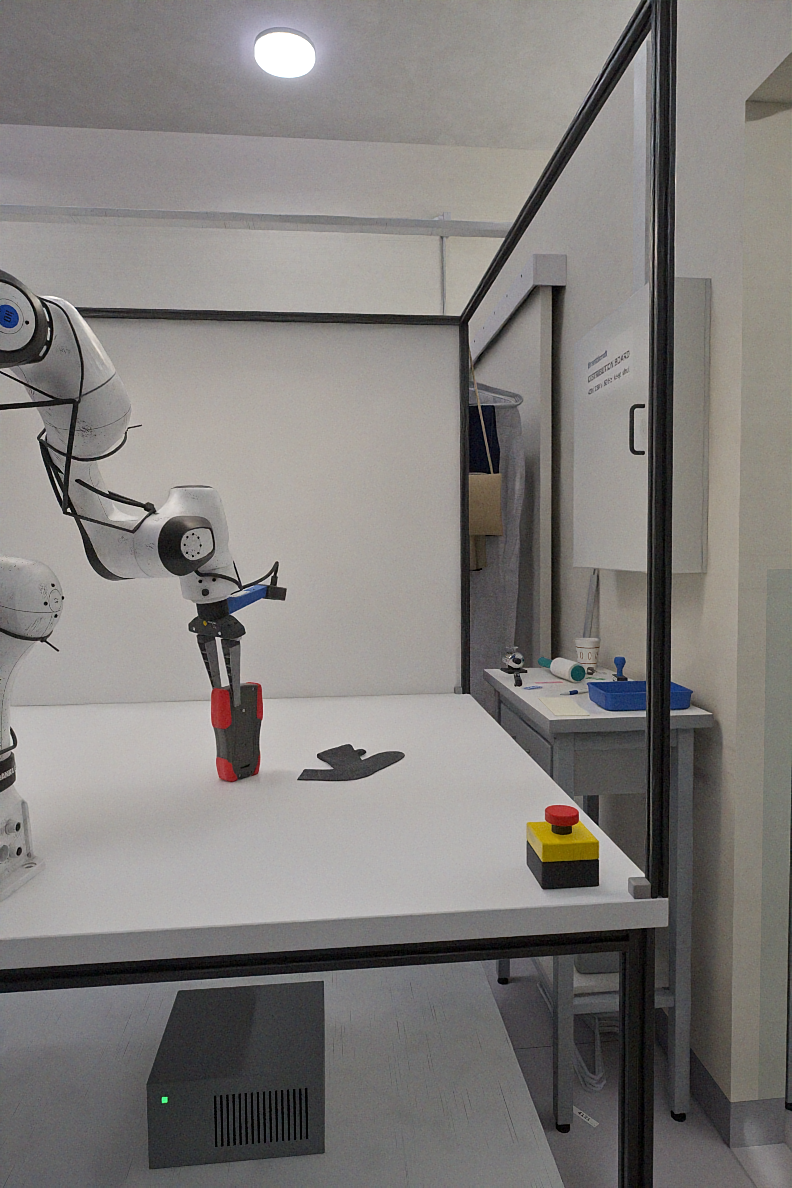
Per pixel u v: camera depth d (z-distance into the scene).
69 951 0.757
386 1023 1.589
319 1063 1.255
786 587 1.478
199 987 1.727
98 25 3.589
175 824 1.055
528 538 2.680
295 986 1.476
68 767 1.338
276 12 3.513
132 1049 1.514
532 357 2.593
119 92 4.116
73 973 0.775
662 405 0.795
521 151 4.742
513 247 1.433
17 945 0.751
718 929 1.561
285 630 1.931
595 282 2.204
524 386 2.702
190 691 1.915
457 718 1.691
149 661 1.900
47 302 0.880
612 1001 1.574
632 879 0.828
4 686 0.881
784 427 1.459
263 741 1.506
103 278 4.514
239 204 4.576
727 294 1.489
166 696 1.909
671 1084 1.608
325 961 0.796
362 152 4.638
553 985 1.583
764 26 1.352
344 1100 1.369
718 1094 1.572
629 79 1.941
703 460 1.571
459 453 1.954
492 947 0.820
